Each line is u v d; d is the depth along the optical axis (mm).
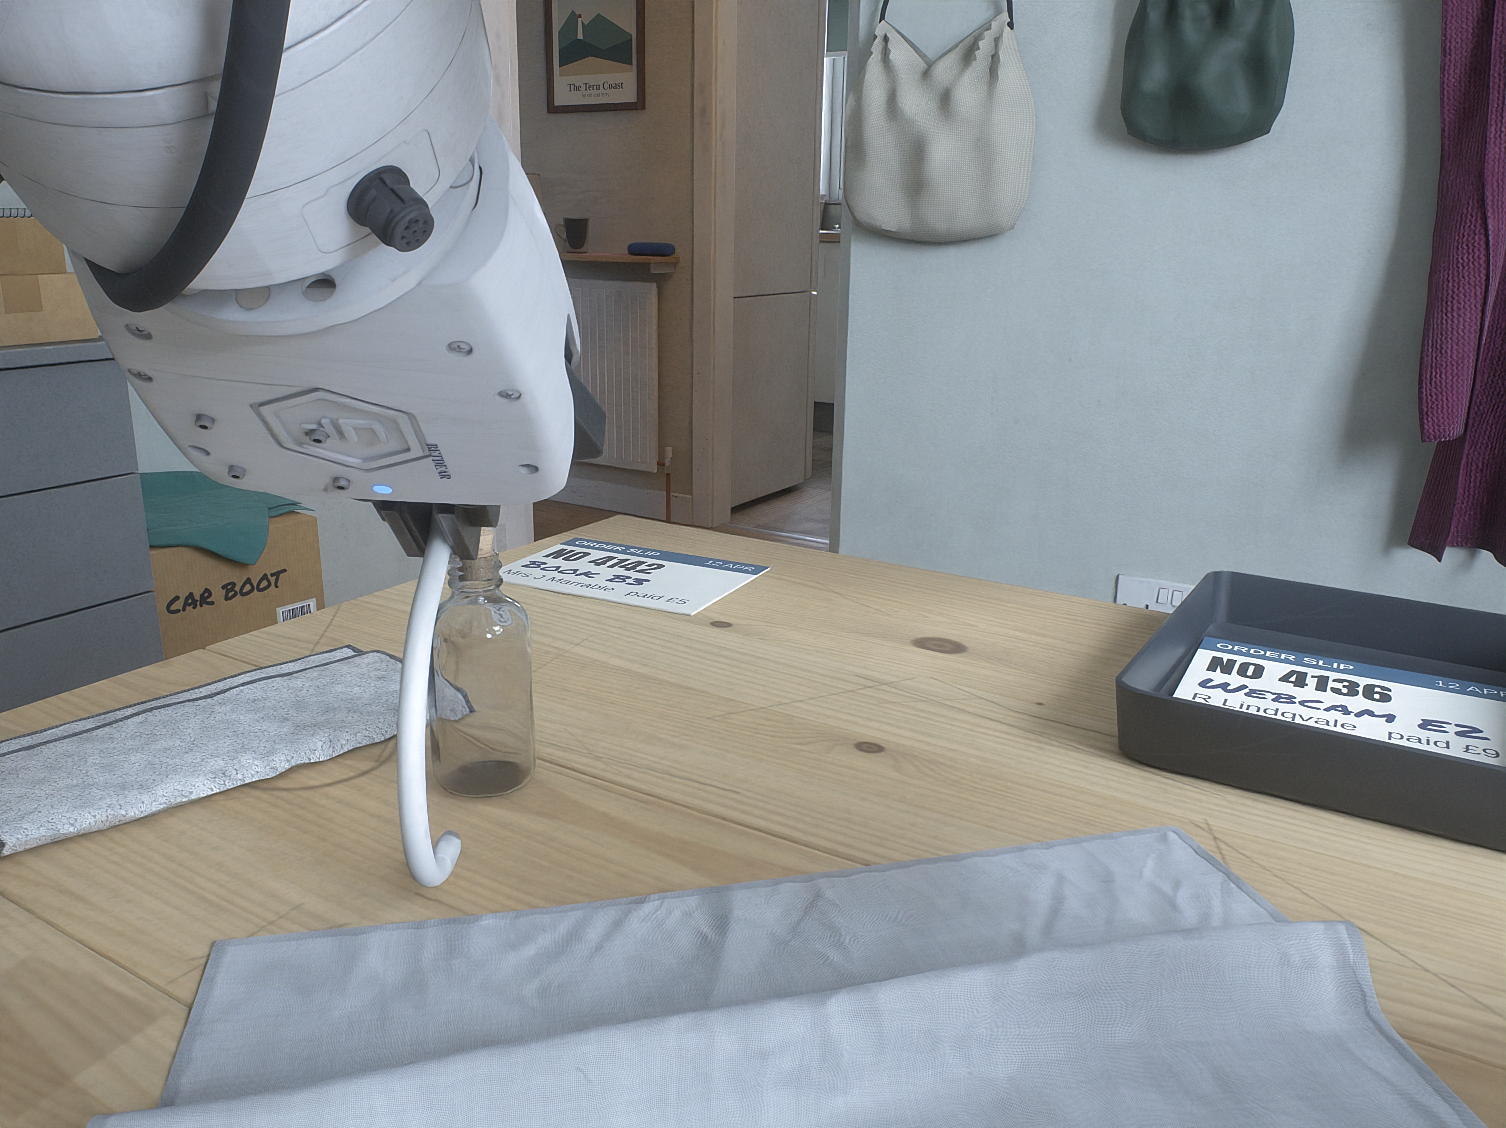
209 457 296
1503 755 480
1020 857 412
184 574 1813
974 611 677
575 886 393
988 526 1748
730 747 497
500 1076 268
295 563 1967
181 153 167
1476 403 1376
